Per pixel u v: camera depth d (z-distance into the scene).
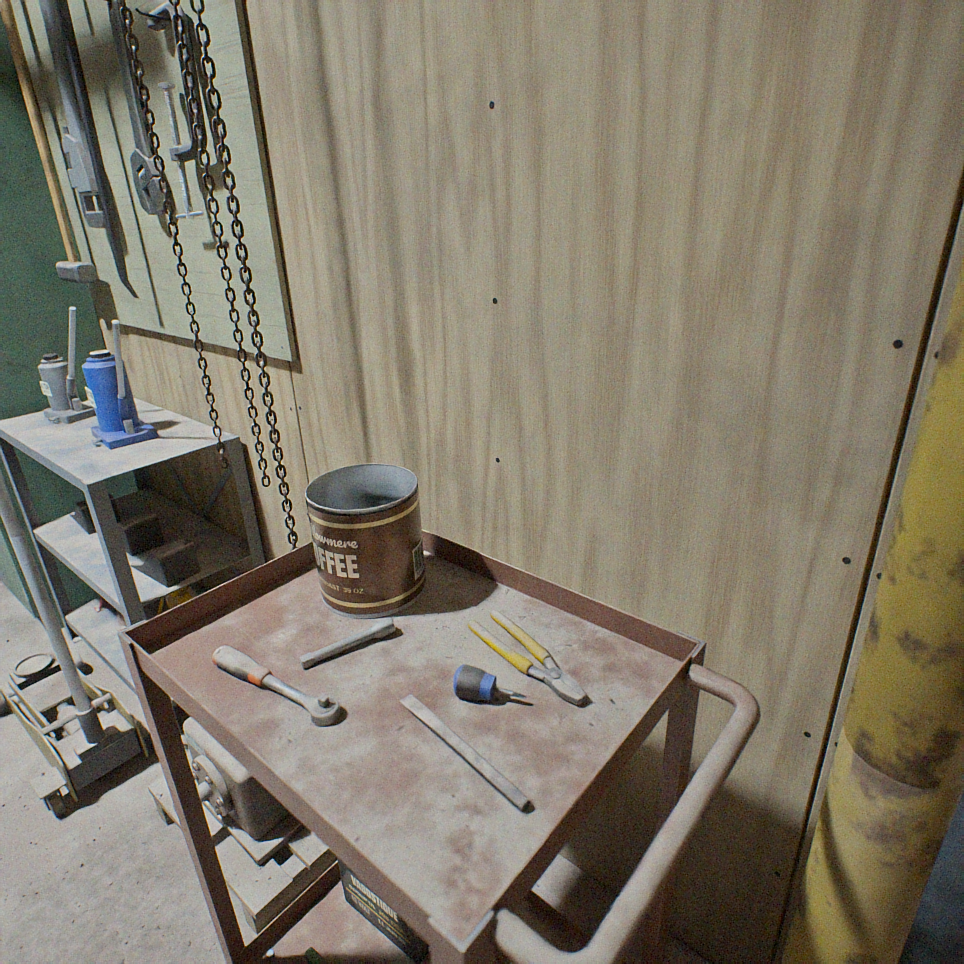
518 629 0.836
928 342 0.684
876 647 0.616
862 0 0.617
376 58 1.022
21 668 1.914
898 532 0.579
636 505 0.984
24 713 1.910
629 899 0.497
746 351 0.799
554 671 0.763
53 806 1.553
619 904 0.495
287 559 0.991
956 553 0.528
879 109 0.636
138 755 1.749
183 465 2.091
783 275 0.743
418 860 0.566
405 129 1.032
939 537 0.534
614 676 0.771
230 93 1.260
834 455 0.772
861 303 0.701
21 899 1.393
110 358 1.676
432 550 1.044
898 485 0.738
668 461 0.922
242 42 1.192
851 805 0.676
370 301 1.226
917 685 0.583
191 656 0.832
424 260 1.100
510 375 1.061
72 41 1.490
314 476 1.577
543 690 0.753
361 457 1.419
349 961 1.134
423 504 1.330
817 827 0.753
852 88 0.644
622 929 0.478
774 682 0.930
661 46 0.746
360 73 1.054
